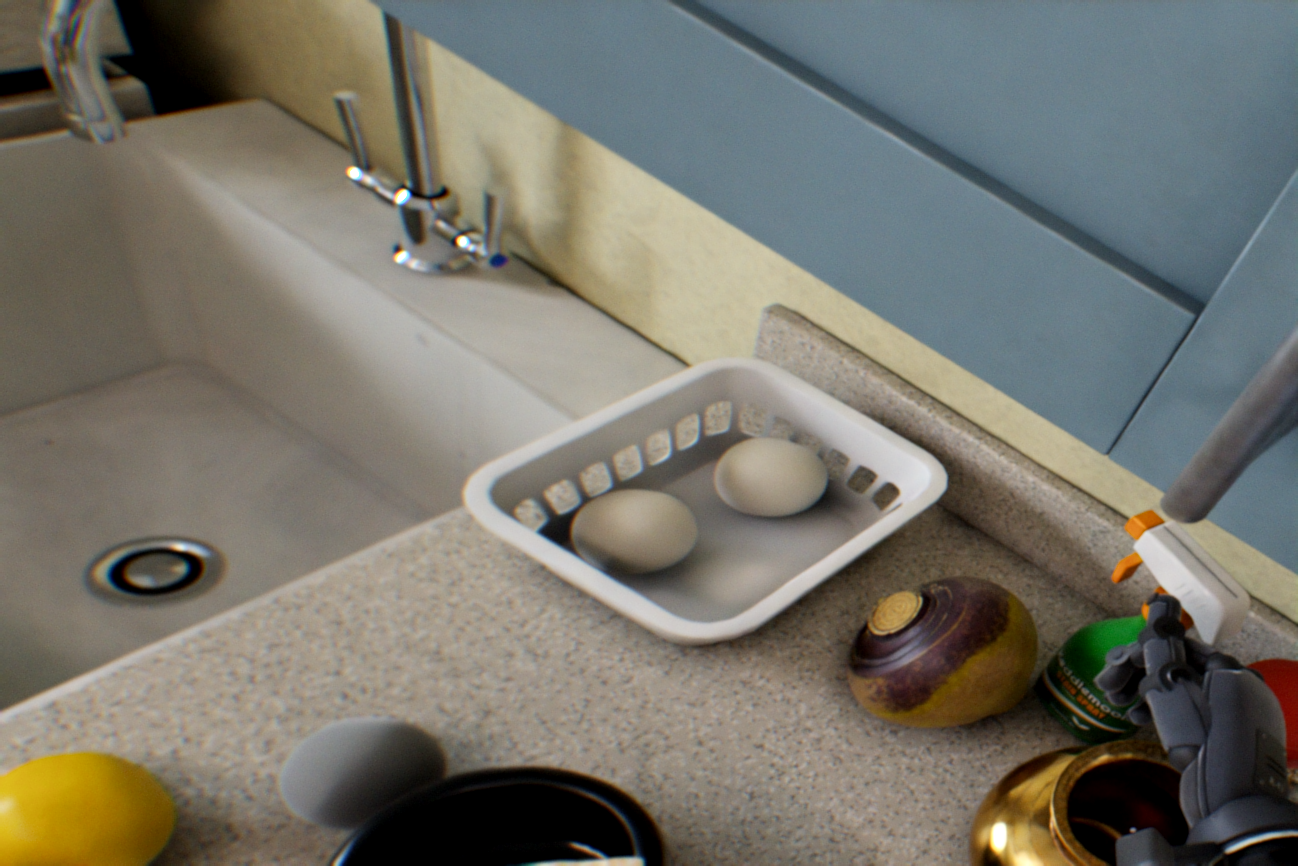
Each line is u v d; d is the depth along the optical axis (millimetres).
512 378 930
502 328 960
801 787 740
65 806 544
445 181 1009
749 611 713
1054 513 867
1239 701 595
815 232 351
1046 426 841
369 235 980
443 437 1037
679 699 752
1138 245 306
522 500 747
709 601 803
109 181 995
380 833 536
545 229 984
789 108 323
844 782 751
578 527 757
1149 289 304
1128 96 279
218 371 1172
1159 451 340
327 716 675
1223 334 301
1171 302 304
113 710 641
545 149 913
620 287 986
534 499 756
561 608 767
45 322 1041
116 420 1112
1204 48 262
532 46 358
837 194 336
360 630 714
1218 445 267
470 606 748
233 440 1137
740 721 756
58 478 1057
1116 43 272
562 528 793
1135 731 821
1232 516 343
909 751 781
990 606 743
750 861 699
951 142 314
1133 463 349
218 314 1095
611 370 968
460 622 738
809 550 859
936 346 358
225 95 1093
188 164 967
